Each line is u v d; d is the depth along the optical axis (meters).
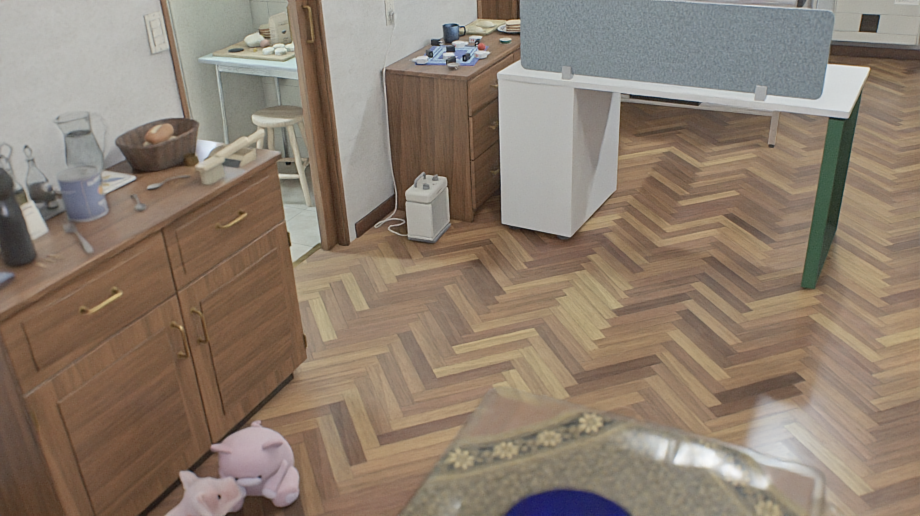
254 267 2.600
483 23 4.471
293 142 4.190
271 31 4.123
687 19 3.151
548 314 3.297
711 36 3.134
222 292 2.484
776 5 4.391
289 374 2.879
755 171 4.447
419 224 3.835
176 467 2.439
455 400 2.845
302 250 3.876
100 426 2.145
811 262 3.301
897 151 4.601
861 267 3.509
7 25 2.207
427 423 2.745
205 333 2.403
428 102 3.860
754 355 2.995
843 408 2.718
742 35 3.078
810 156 4.594
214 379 2.526
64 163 2.439
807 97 3.060
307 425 2.764
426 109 3.881
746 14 3.040
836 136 3.051
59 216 2.247
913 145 4.667
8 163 2.224
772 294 3.353
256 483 2.297
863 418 2.671
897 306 3.235
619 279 3.512
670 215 4.026
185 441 2.449
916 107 5.212
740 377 2.886
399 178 4.125
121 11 2.528
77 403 2.066
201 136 4.330
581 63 3.436
